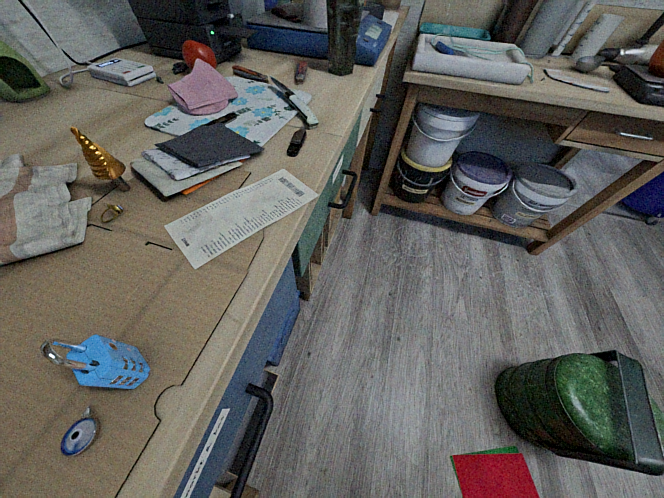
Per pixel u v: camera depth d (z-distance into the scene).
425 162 1.160
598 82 0.851
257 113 0.404
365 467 0.800
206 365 0.175
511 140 1.398
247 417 0.722
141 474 0.139
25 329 0.183
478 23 1.062
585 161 1.978
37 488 0.132
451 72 0.827
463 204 1.280
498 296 1.201
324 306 1.137
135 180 0.292
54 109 0.397
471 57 0.871
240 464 0.707
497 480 0.789
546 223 1.330
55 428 0.148
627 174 0.948
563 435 0.695
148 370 0.167
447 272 1.276
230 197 0.279
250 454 0.222
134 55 0.569
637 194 1.522
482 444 0.847
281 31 0.573
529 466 0.816
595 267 1.330
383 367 0.986
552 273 1.296
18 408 0.154
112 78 0.460
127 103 0.419
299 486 0.767
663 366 1.026
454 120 0.958
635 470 0.579
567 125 0.848
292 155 0.338
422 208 1.369
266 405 0.246
